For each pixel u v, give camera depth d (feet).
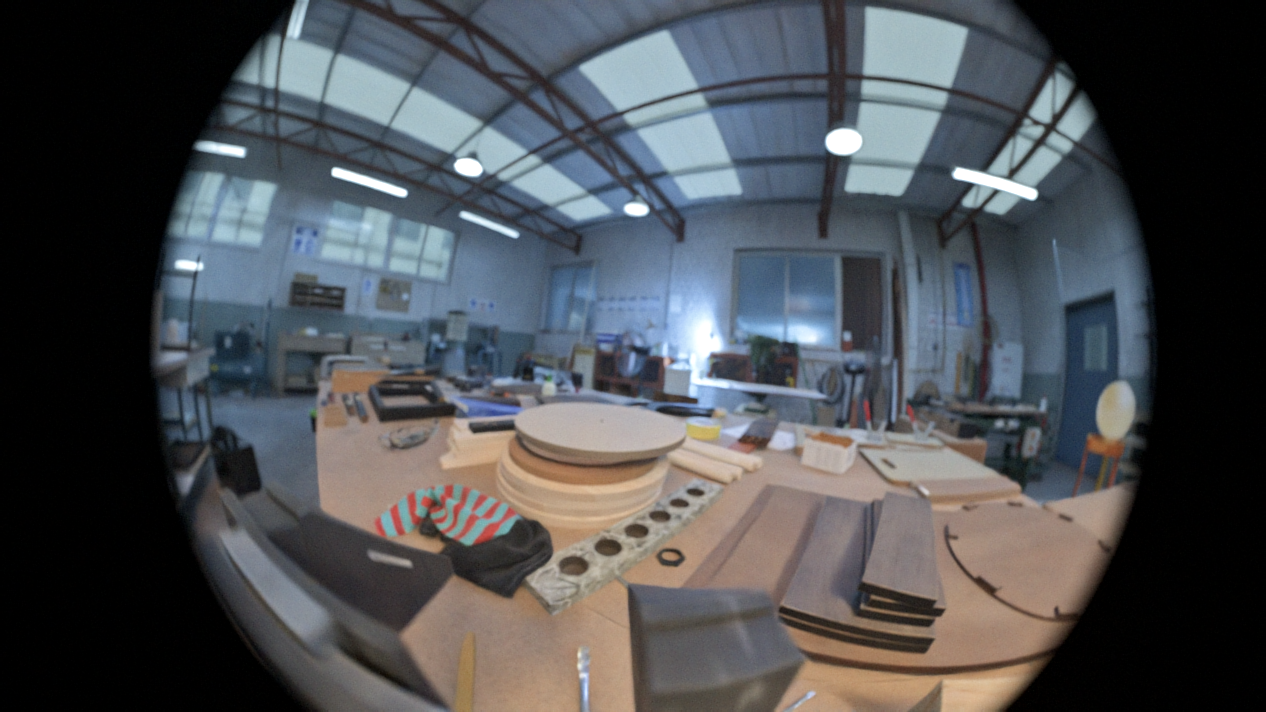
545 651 0.563
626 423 2.131
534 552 0.988
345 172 5.735
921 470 1.911
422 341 12.712
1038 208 3.892
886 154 7.089
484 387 5.128
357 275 9.222
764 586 0.888
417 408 2.508
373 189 8.865
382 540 0.184
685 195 13.790
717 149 9.608
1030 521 0.522
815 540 1.059
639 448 1.592
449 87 5.397
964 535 0.787
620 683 0.482
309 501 2.240
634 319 17.110
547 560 0.962
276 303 5.265
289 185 4.414
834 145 5.536
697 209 14.546
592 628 0.712
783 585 0.878
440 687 0.273
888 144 6.543
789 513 1.498
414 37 2.838
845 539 1.022
